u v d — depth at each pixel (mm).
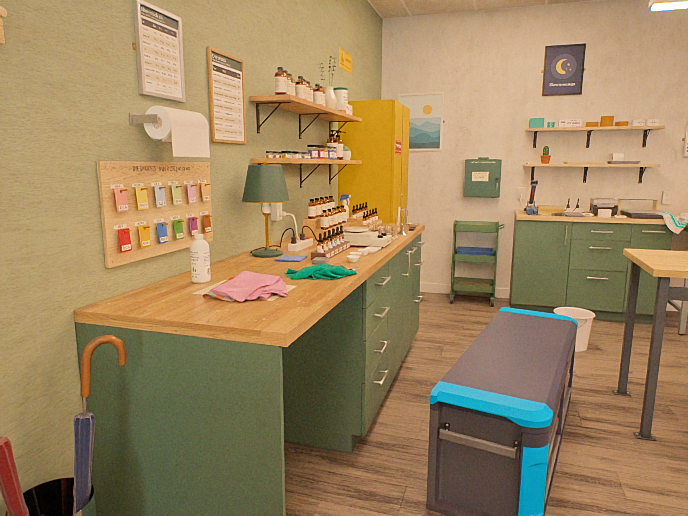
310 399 2336
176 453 1468
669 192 4432
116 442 1532
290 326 1342
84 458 1298
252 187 2255
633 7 4305
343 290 1754
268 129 2671
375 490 2064
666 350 3629
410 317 3375
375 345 2389
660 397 2895
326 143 3567
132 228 1693
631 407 2775
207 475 1448
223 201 2275
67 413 1495
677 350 3630
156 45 1765
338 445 2334
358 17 4149
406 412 2714
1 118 1247
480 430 1847
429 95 4923
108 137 1589
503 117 4767
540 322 2692
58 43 1393
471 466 1888
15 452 1336
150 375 1446
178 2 1886
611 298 4226
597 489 2073
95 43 1517
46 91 1365
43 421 1415
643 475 2167
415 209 5172
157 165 1798
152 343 1424
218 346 1358
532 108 4679
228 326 1341
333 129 3698
